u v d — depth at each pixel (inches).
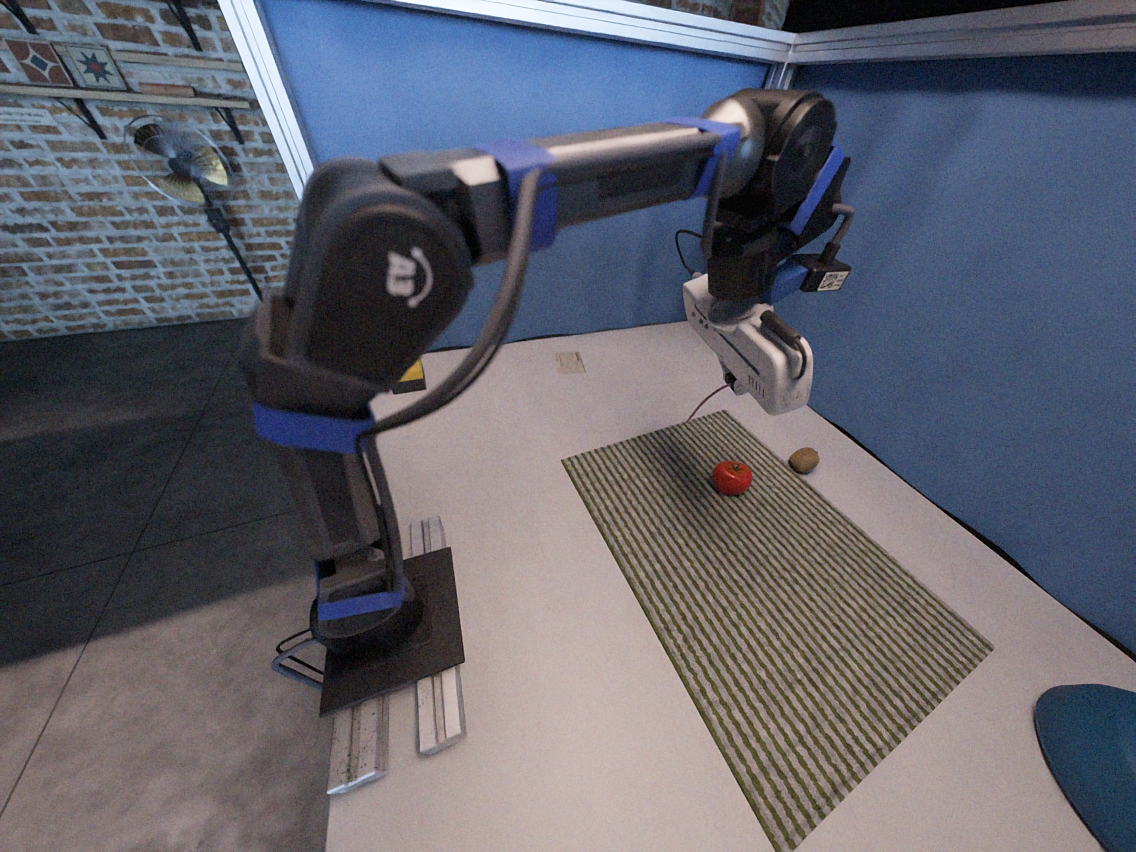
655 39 23.32
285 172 83.91
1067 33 15.62
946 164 21.12
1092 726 14.17
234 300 96.49
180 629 43.93
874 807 13.53
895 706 15.81
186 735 37.05
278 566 50.33
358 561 10.41
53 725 36.92
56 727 36.82
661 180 7.89
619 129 8.02
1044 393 19.33
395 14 20.12
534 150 6.28
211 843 32.02
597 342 38.13
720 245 11.79
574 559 19.99
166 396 74.24
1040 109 17.77
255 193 84.27
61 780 34.17
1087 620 19.44
